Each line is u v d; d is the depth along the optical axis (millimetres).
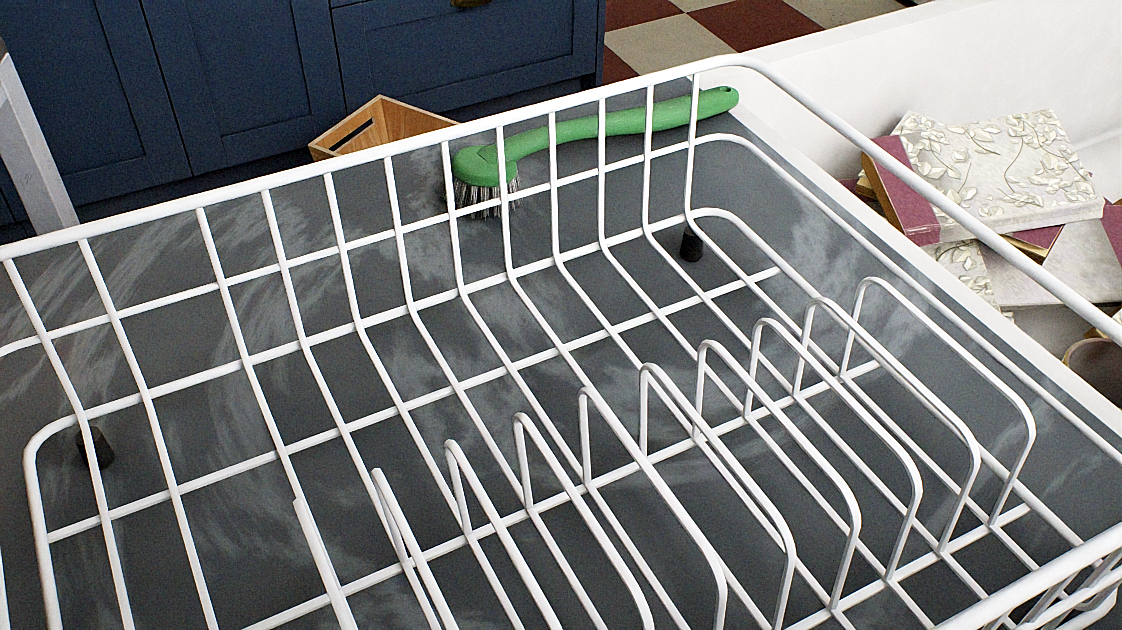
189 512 460
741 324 559
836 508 467
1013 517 440
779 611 374
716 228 624
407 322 557
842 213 637
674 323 559
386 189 650
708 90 720
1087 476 483
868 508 467
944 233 804
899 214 810
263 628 396
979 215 803
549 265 561
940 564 445
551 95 2339
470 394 517
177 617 421
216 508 462
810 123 877
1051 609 346
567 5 2132
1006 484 412
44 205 996
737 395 519
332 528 455
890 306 572
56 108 1750
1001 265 861
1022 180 820
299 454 486
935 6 884
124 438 492
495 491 471
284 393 516
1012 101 1008
